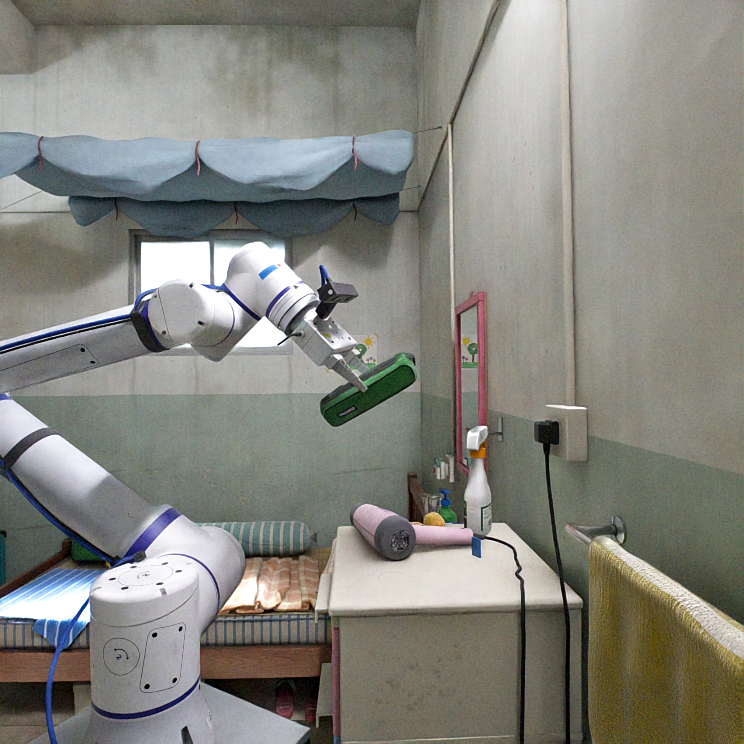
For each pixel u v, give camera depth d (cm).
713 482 48.4
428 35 227.6
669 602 43.6
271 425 266.1
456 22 166.0
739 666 34.8
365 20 265.9
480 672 72.3
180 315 74.6
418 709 71.9
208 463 264.7
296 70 268.9
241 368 265.9
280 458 266.1
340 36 270.0
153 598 69.3
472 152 146.2
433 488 227.0
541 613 72.7
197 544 91.9
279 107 268.3
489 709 72.3
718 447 47.7
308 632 186.1
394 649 71.9
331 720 185.7
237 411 265.6
